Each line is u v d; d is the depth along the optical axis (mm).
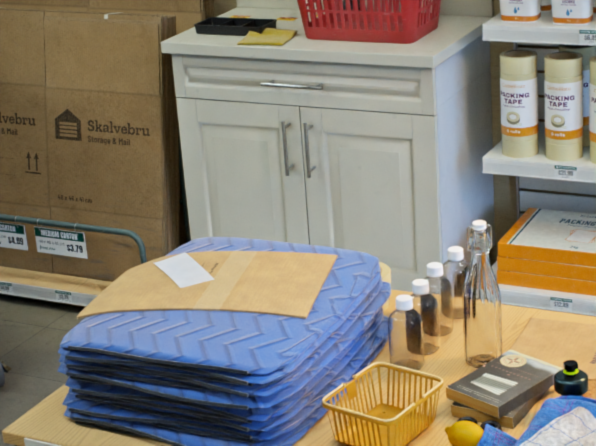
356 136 4174
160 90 4503
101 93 4604
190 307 2469
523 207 4490
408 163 4124
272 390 2272
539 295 4100
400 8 4453
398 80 4048
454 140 4182
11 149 4818
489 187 4497
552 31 3917
